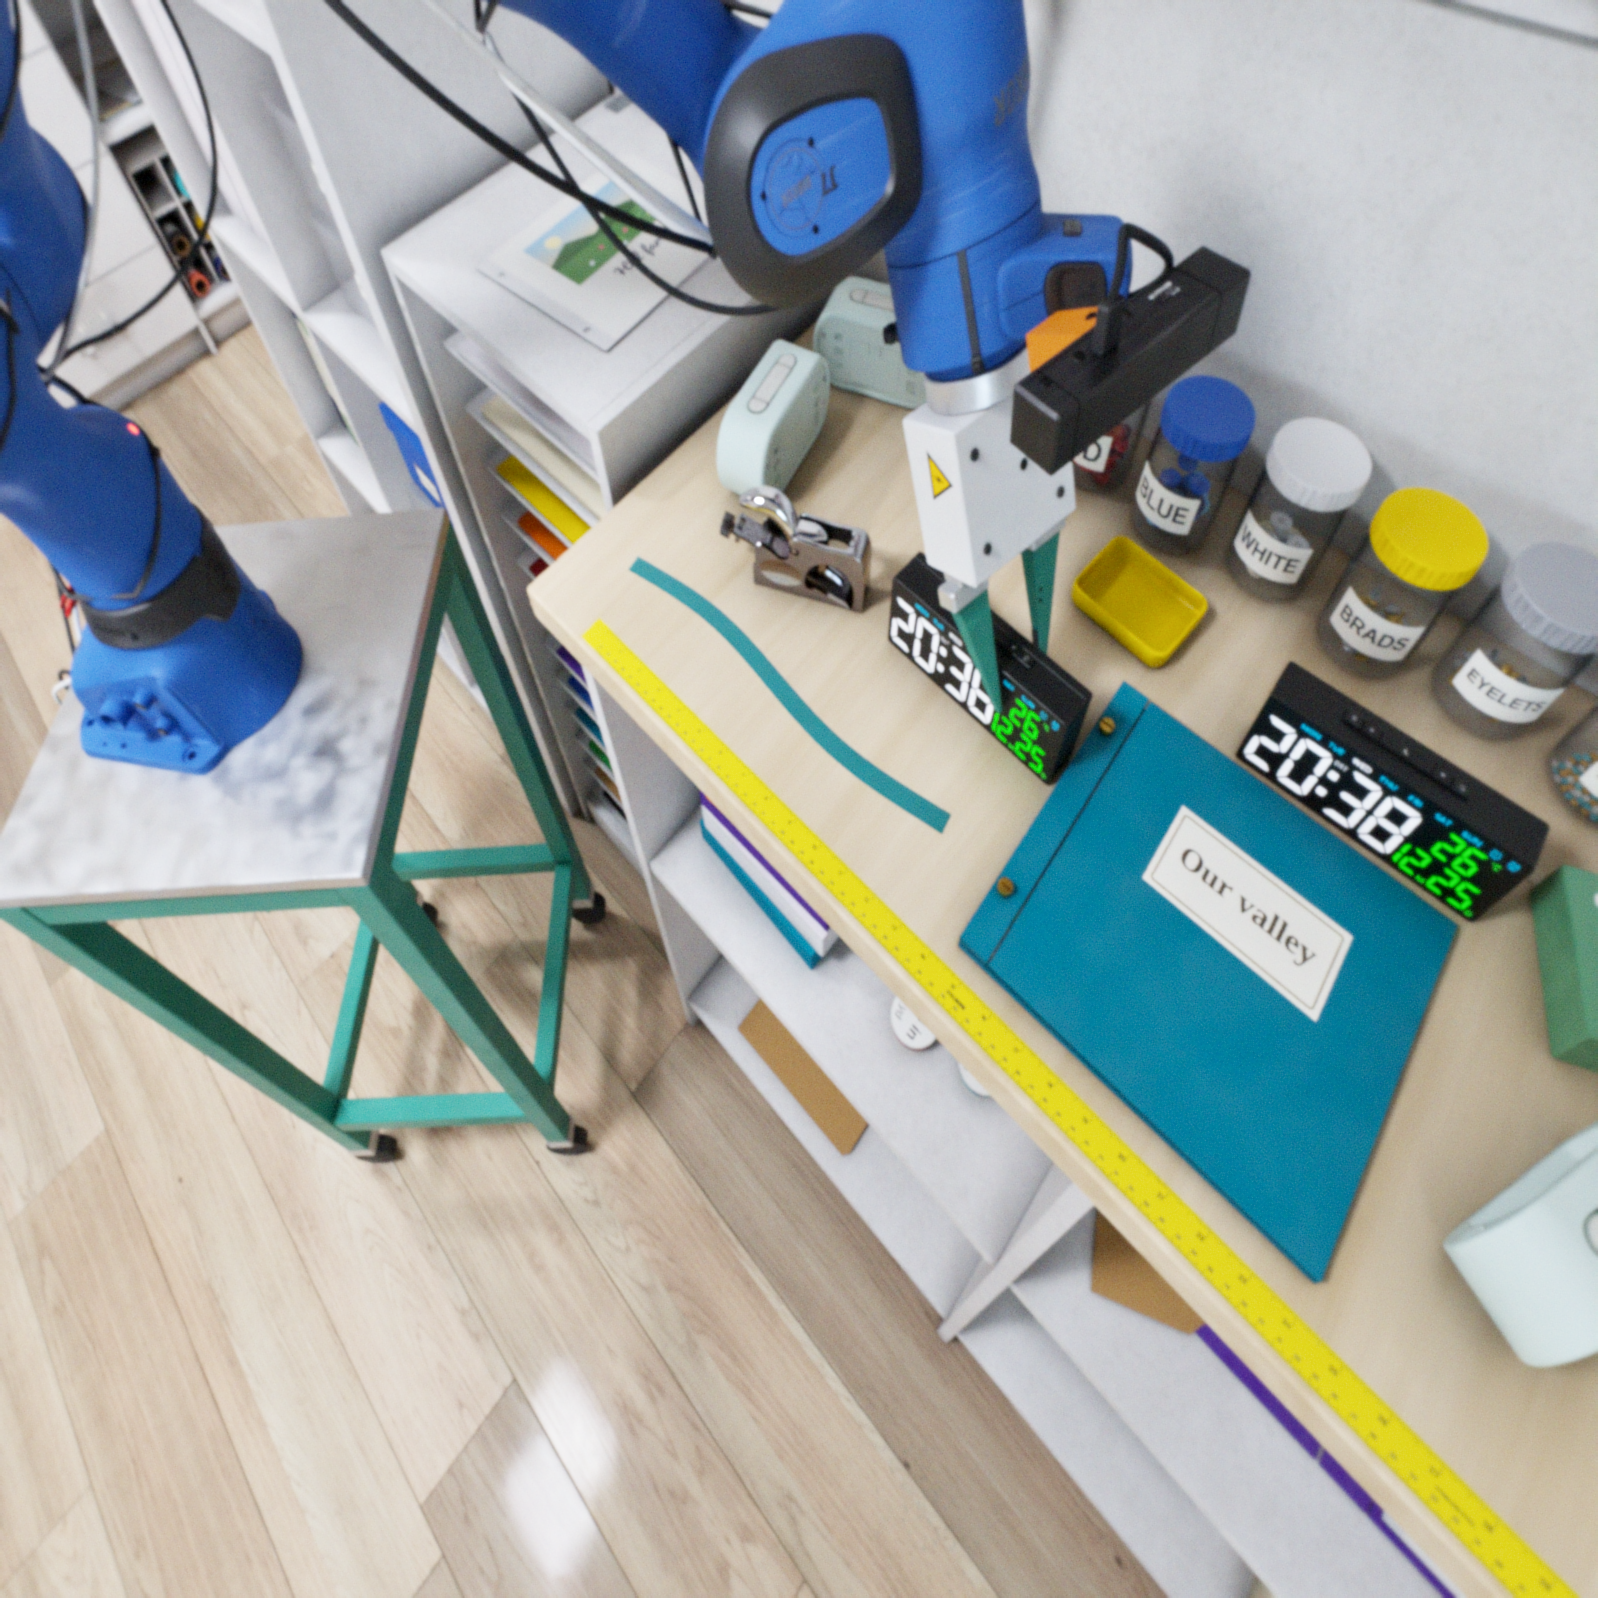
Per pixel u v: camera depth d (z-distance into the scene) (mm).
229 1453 1234
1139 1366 791
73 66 2386
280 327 1539
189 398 2466
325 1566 1164
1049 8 635
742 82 382
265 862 732
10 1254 1388
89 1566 1184
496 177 958
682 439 826
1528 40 463
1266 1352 433
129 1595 1165
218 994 1575
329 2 303
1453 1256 428
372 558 900
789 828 595
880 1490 1156
